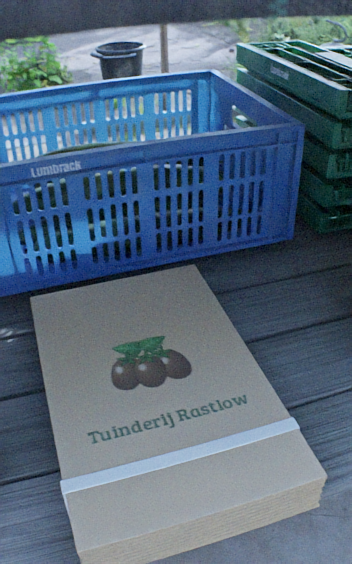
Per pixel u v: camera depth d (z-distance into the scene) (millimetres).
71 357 487
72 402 443
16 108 779
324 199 689
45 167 561
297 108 702
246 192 658
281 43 848
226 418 425
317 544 626
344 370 525
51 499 417
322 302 616
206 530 367
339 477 425
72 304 552
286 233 713
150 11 106
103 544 339
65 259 634
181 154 601
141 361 481
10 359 553
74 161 568
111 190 699
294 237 736
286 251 707
